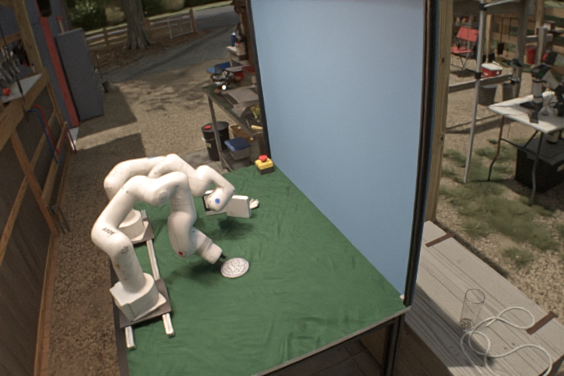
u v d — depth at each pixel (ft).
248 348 3.608
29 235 8.922
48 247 10.173
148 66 32.975
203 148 15.308
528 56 15.786
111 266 4.883
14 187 8.745
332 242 4.814
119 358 3.622
